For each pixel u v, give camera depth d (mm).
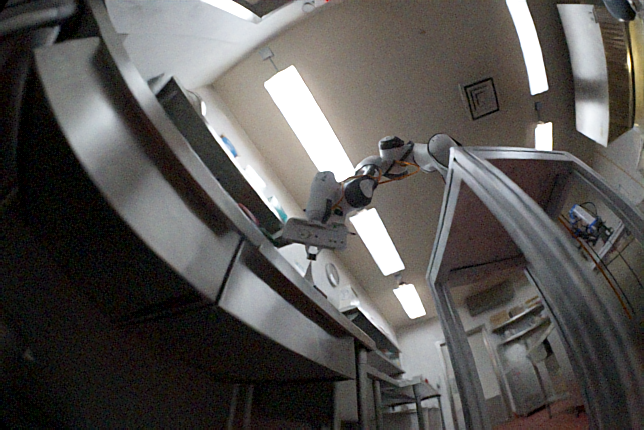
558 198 396
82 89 138
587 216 806
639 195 1107
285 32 1527
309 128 2014
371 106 1961
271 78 1780
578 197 2526
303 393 802
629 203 175
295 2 1000
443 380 3228
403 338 4350
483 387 2760
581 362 236
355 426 1323
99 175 169
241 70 1708
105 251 253
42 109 95
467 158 337
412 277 3461
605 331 73
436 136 704
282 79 1728
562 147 2036
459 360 371
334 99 1923
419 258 3193
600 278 614
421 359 3790
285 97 1897
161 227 247
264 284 406
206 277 290
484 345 3366
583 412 468
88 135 155
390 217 2734
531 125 1932
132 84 206
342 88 1861
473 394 305
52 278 318
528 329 2780
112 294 347
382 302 3877
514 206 225
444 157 693
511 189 254
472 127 2034
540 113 1821
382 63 1713
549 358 1940
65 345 269
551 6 938
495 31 1371
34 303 207
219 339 410
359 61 1708
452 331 431
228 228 377
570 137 1926
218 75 1642
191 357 551
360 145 2198
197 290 269
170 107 1013
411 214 2711
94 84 158
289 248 2044
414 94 1875
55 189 173
